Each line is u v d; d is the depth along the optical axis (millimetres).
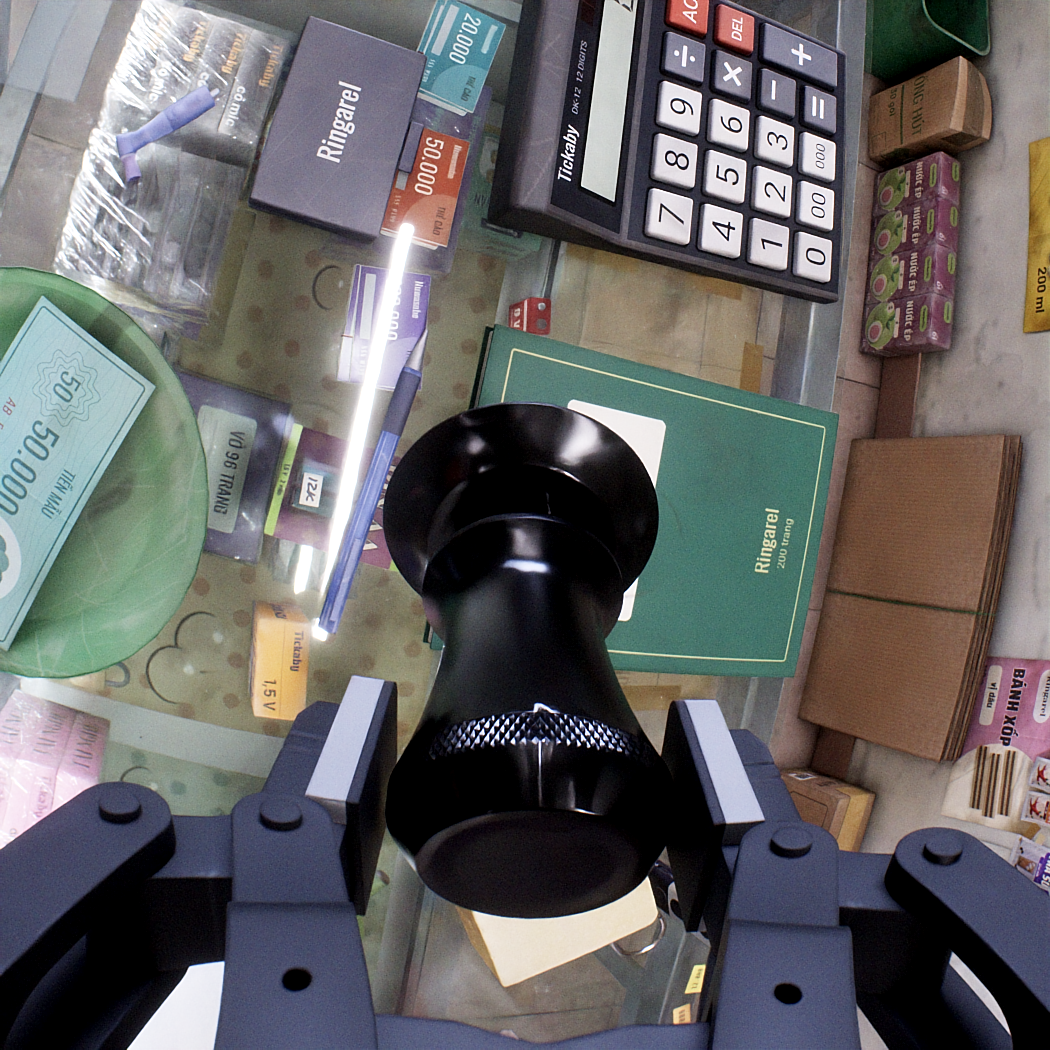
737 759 105
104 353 310
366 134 382
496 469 172
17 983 52
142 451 328
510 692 111
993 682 1191
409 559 182
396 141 387
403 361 630
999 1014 901
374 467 366
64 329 306
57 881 59
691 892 91
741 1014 51
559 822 95
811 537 448
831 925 66
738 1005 52
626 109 433
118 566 314
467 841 95
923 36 1616
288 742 103
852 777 1382
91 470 304
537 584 143
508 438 174
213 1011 237
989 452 1317
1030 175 1467
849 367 1674
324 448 603
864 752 1385
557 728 103
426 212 657
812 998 52
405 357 631
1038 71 1502
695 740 110
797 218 472
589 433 177
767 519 438
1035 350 1361
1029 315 1391
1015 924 63
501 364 393
